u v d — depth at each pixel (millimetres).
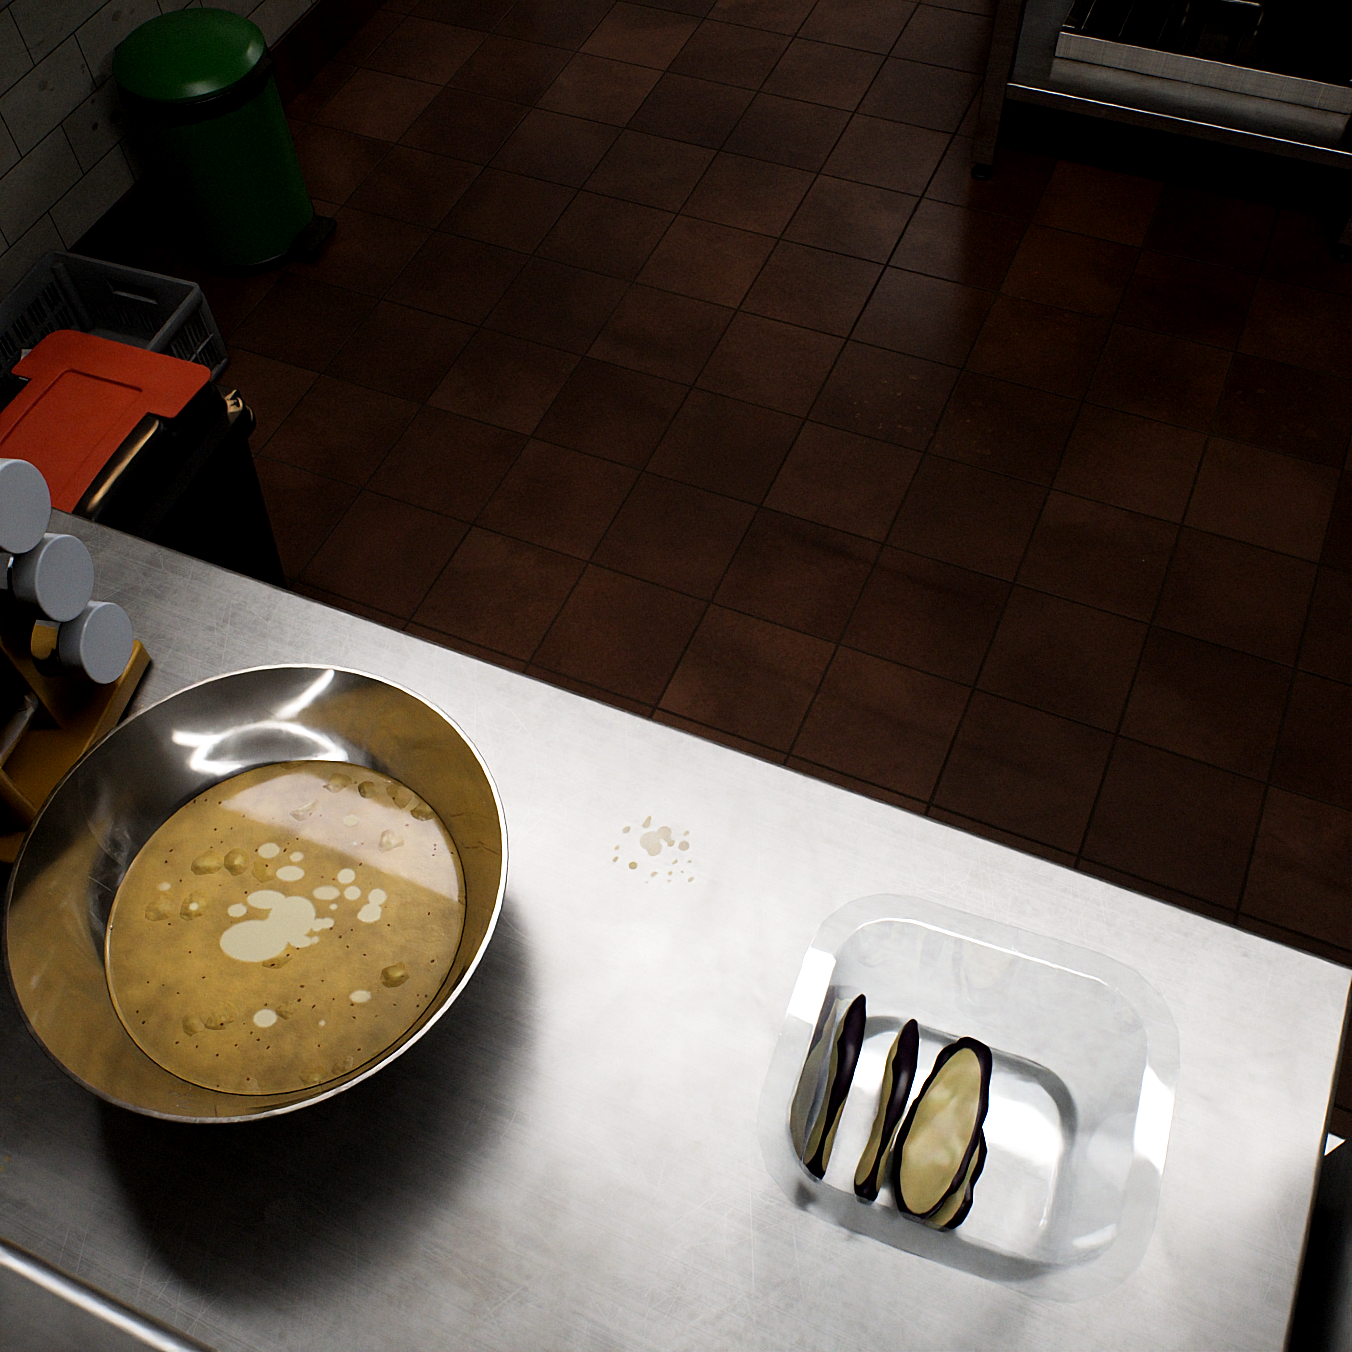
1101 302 2339
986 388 2241
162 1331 183
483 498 2164
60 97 2243
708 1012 752
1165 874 1756
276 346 2379
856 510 2113
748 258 2445
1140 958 757
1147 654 1942
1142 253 2401
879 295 2375
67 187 2318
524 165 2623
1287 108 2284
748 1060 737
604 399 2270
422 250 2501
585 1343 664
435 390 2301
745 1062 736
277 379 2334
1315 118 2266
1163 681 1916
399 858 759
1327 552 2025
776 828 812
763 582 2045
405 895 747
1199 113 2288
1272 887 1739
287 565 2108
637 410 2253
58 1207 712
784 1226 689
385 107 2747
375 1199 706
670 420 2237
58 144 2271
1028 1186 694
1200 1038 731
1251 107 2290
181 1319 679
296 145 2693
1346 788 1811
